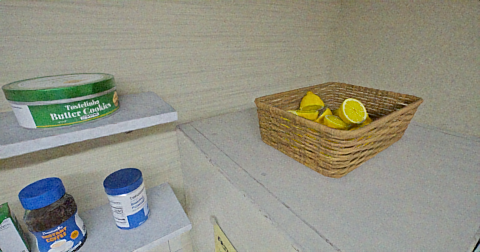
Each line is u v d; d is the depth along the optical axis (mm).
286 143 445
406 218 297
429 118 717
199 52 616
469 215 302
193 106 661
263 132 501
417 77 719
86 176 555
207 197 510
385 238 268
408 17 705
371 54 821
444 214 304
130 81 541
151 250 744
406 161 428
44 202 406
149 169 647
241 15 650
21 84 354
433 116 707
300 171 401
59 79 394
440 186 359
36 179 499
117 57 509
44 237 425
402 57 741
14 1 394
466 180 373
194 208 639
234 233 417
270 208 317
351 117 477
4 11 391
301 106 564
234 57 684
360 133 334
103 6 464
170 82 598
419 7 677
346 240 266
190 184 616
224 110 729
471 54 608
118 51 506
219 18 616
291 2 737
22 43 416
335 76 967
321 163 379
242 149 480
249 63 723
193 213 664
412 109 465
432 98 699
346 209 313
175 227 527
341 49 916
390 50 766
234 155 457
